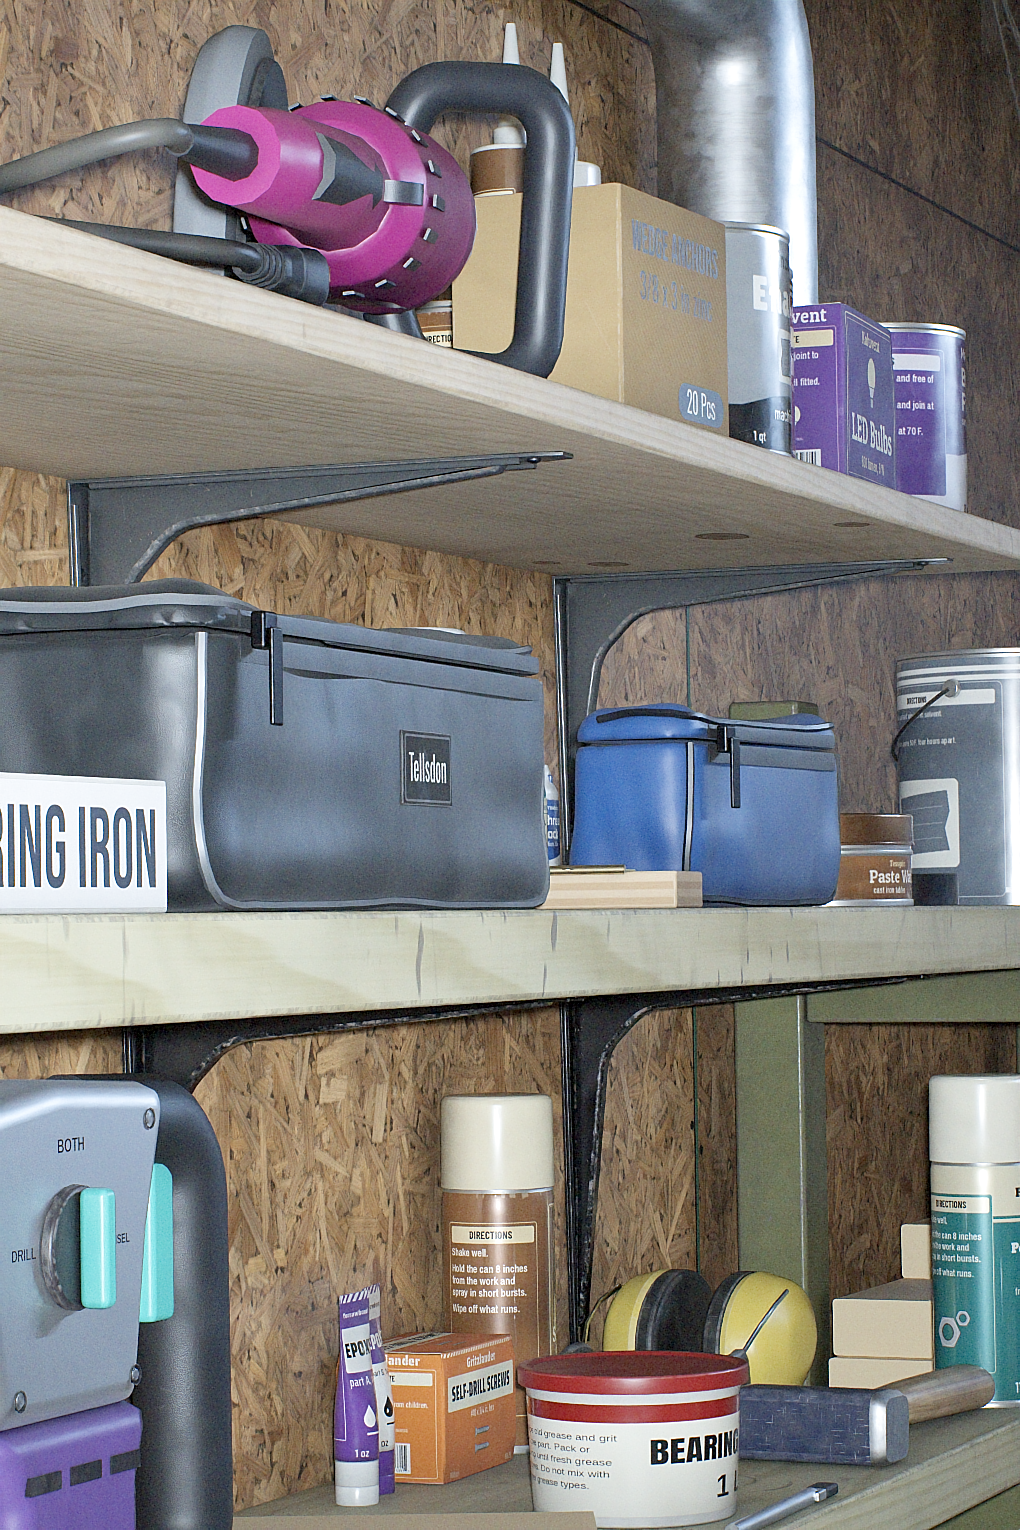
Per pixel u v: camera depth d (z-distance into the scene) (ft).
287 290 4.763
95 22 6.209
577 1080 7.907
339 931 4.774
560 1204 7.855
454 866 5.250
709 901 6.434
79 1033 6.065
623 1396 6.227
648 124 8.502
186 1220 4.681
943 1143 7.745
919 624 10.259
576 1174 7.902
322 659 4.843
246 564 6.645
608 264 6.000
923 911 7.027
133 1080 4.585
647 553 7.453
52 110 6.073
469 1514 5.999
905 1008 8.481
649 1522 6.231
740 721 6.548
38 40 6.039
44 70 6.053
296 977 4.660
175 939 4.380
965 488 7.738
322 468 5.922
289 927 4.647
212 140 4.189
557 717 7.913
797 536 7.162
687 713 6.372
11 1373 4.109
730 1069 8.808
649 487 6.307
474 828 5.326
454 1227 7.179
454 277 5.482
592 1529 5.834
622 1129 8.182
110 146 4.041
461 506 6.554
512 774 5.479
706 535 7.118
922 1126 10.151
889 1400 6.885
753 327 6.512
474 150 7.371
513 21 7.811
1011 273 11.196
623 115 8.363
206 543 6.510
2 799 4.104
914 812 8.661
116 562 6.092
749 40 8.105
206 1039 6.181
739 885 6.503
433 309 6.801
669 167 8.208
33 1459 4.133
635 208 6.049
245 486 6.007
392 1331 7.097
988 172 11.004
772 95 8.142
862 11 9.958
